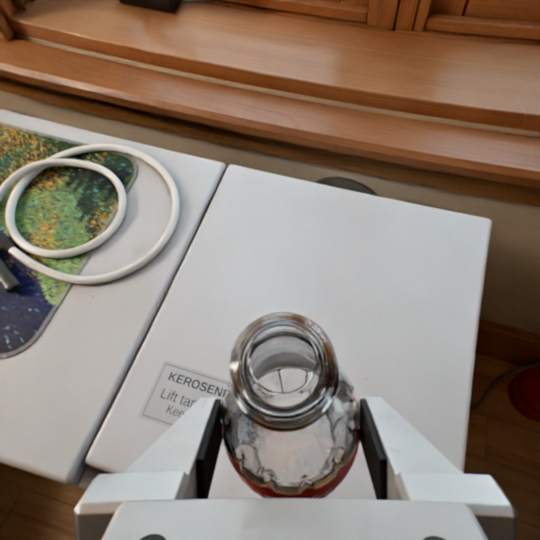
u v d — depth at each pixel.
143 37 0.599
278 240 0.413
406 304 0.375
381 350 0.358
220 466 0.325
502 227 0.659
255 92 0.573
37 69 0.612
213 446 0.138
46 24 0.619
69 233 0.429
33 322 0.387
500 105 0.505
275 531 0.084
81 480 0.340
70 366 0.367
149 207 0.440
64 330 0.383
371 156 0.531
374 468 0.129
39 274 0.409
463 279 0.383
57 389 0.359
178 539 0.083
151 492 0.104
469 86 0.522
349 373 0.350
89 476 0.340
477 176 0.509
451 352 0.354
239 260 0.405
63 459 0.335
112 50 0.608
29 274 0.410
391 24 0.572
